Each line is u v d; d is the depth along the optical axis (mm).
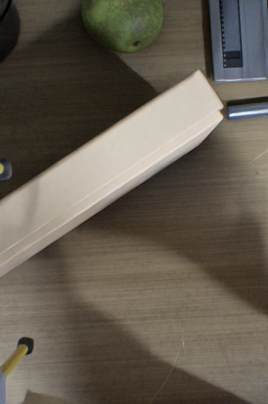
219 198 676
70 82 676
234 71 671
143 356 676
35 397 676
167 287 676
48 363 676
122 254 676
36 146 676
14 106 676
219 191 676
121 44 632
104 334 676
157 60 676
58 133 676
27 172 676
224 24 667
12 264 568
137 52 676
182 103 475
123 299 676
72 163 475
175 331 676
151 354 676
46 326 676
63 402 676
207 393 676
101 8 621
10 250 479
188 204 676
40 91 676
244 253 676
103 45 641
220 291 676
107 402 676
